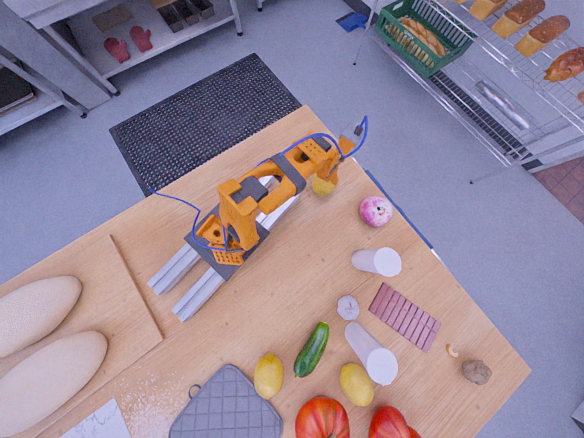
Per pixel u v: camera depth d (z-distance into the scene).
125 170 1.498
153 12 1.695
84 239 0.485
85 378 0.374
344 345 0.435
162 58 1.790
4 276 1.287
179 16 1.592
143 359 0.422
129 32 1.607
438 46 1.407
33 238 1.355
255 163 0.546
